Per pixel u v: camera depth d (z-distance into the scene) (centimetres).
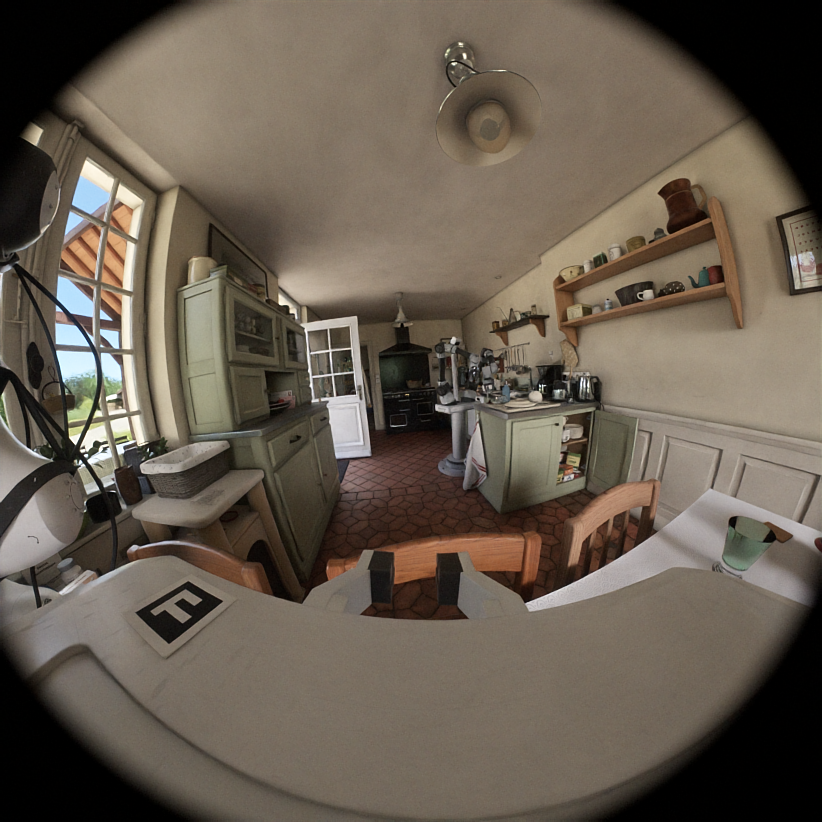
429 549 34.3
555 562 95.7
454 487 207.3
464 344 460.8
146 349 70.8
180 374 81.8
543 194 95.9
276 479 96.9
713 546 18.1
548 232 137.2
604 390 137.4
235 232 111.6
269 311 124.7
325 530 155.2
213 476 71.3
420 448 337.2
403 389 443.6
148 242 60.4
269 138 54.1
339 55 26.0
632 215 76.6
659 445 90.9
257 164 66.1
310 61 26.3
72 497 8.9
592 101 30.0
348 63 29.4
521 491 148.6
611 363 127.5
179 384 81.1
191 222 74.2
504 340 295.8
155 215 58.9
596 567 82.0
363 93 42.1
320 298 275.4
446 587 6.9
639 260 80.3
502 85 22.7
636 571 23.6
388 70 33.3
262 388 115.4
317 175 83.6
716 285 39.5
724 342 47.9
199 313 78.5
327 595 5.5
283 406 137.9
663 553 23.8
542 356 227.3
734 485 43.4
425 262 205.3
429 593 94.4
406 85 39.6
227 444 80.5
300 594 91.4
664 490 84.9
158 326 70.1
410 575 34.0
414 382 447.2
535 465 146.4
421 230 148.8
